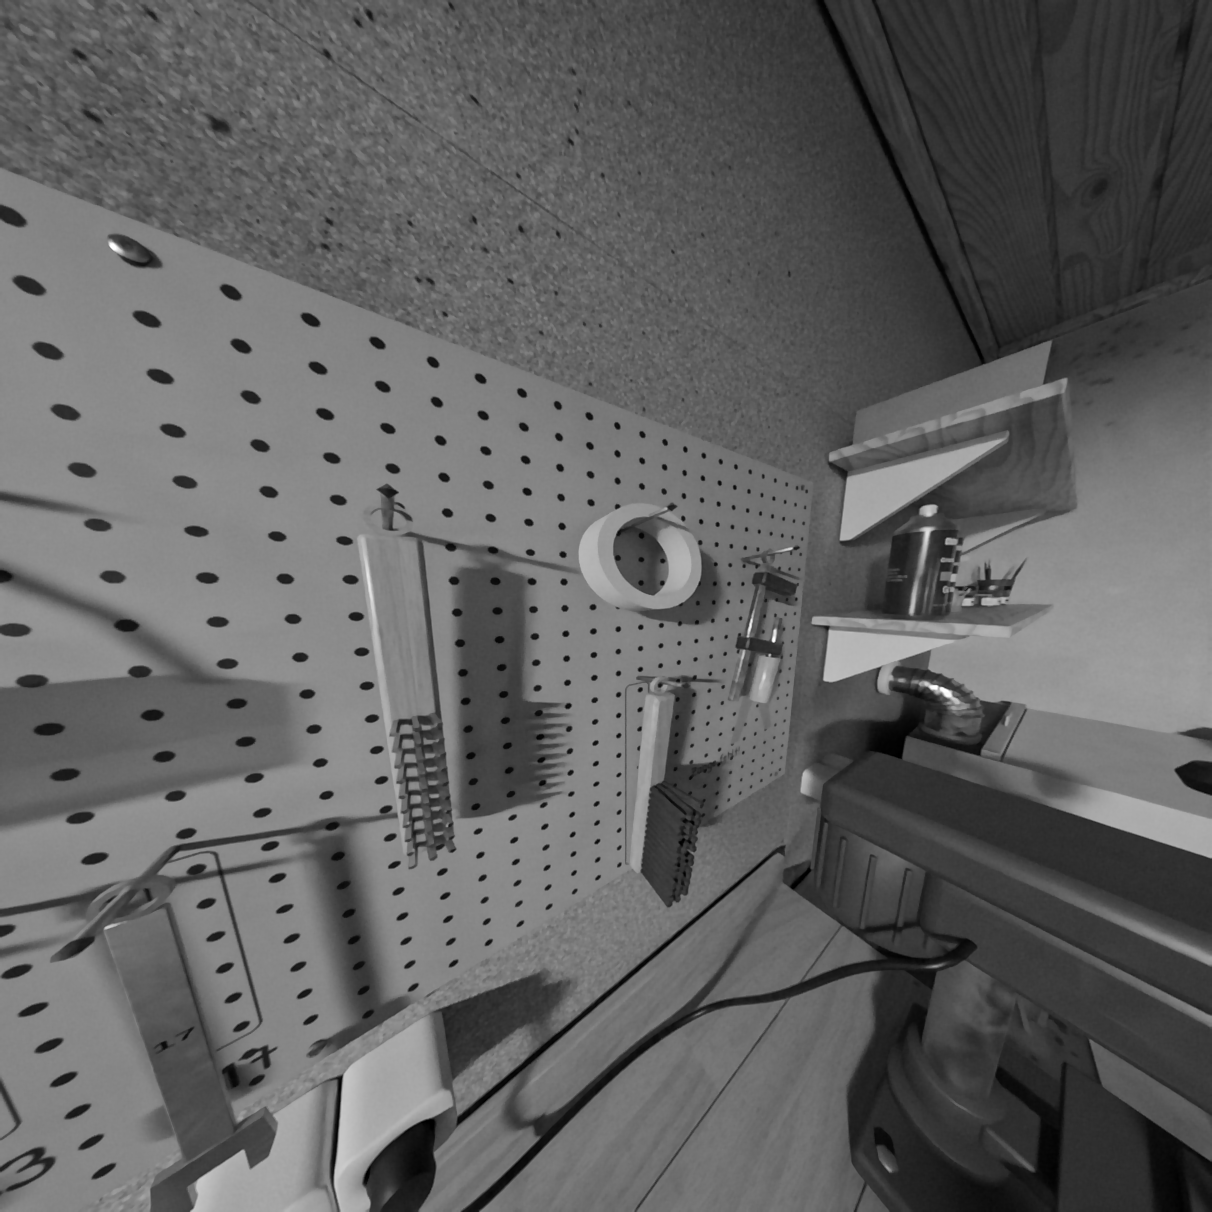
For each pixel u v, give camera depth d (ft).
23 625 0.394
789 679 1.521
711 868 1.538
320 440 0.516
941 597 1.401
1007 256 2.004
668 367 0.979
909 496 1.507
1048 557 2.712
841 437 1.640
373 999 0.684
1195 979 0.537
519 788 0.806
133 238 0.398
